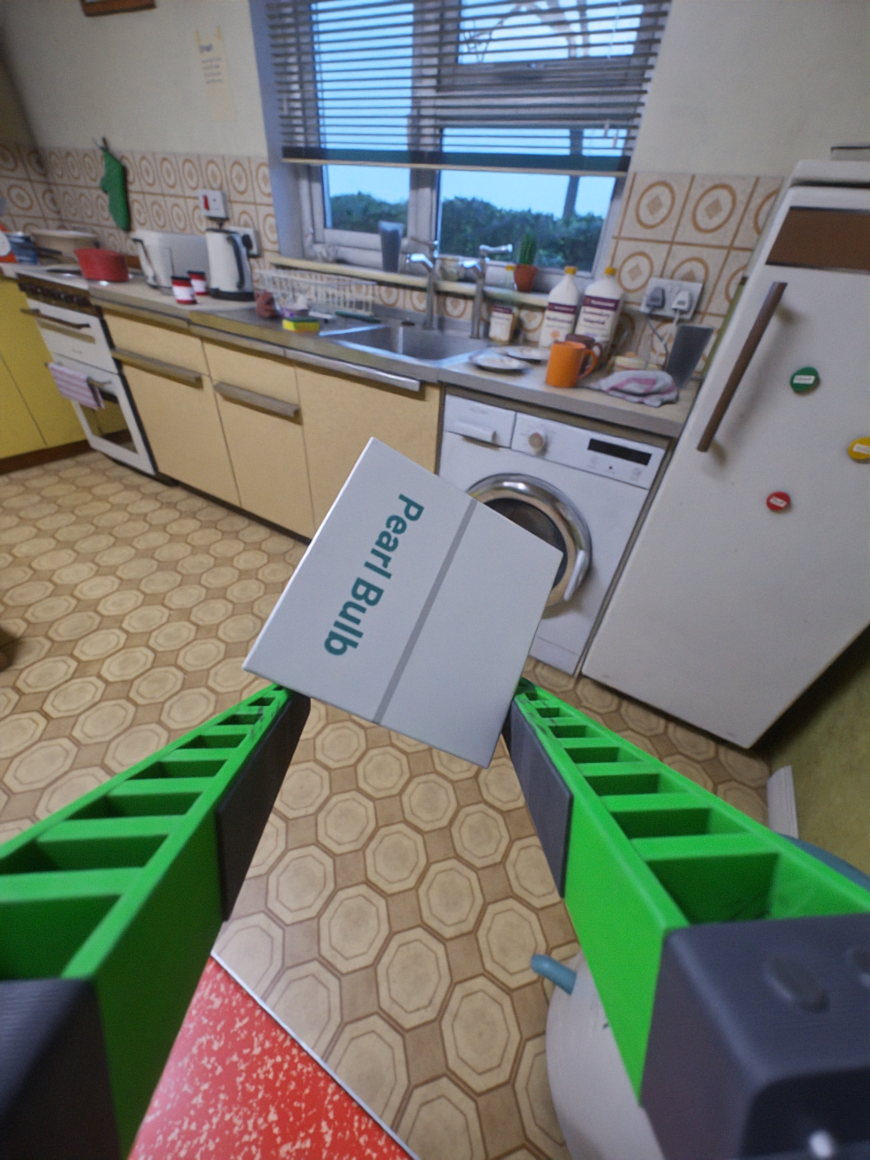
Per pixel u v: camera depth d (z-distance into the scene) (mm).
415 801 1105
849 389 742
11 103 2124
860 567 862
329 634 93
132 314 1586
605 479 1078
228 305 1594
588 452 1061
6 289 1944
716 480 911
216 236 1582
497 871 997
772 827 1123
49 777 1070
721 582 1013
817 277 695
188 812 62
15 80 2084
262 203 1758
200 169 1821
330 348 1241
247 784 74
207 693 1300
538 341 1501
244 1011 271
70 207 2325
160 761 75
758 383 797
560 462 1110
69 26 1799
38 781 1060
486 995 830
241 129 1655
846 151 675
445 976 846
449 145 1406
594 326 1282
